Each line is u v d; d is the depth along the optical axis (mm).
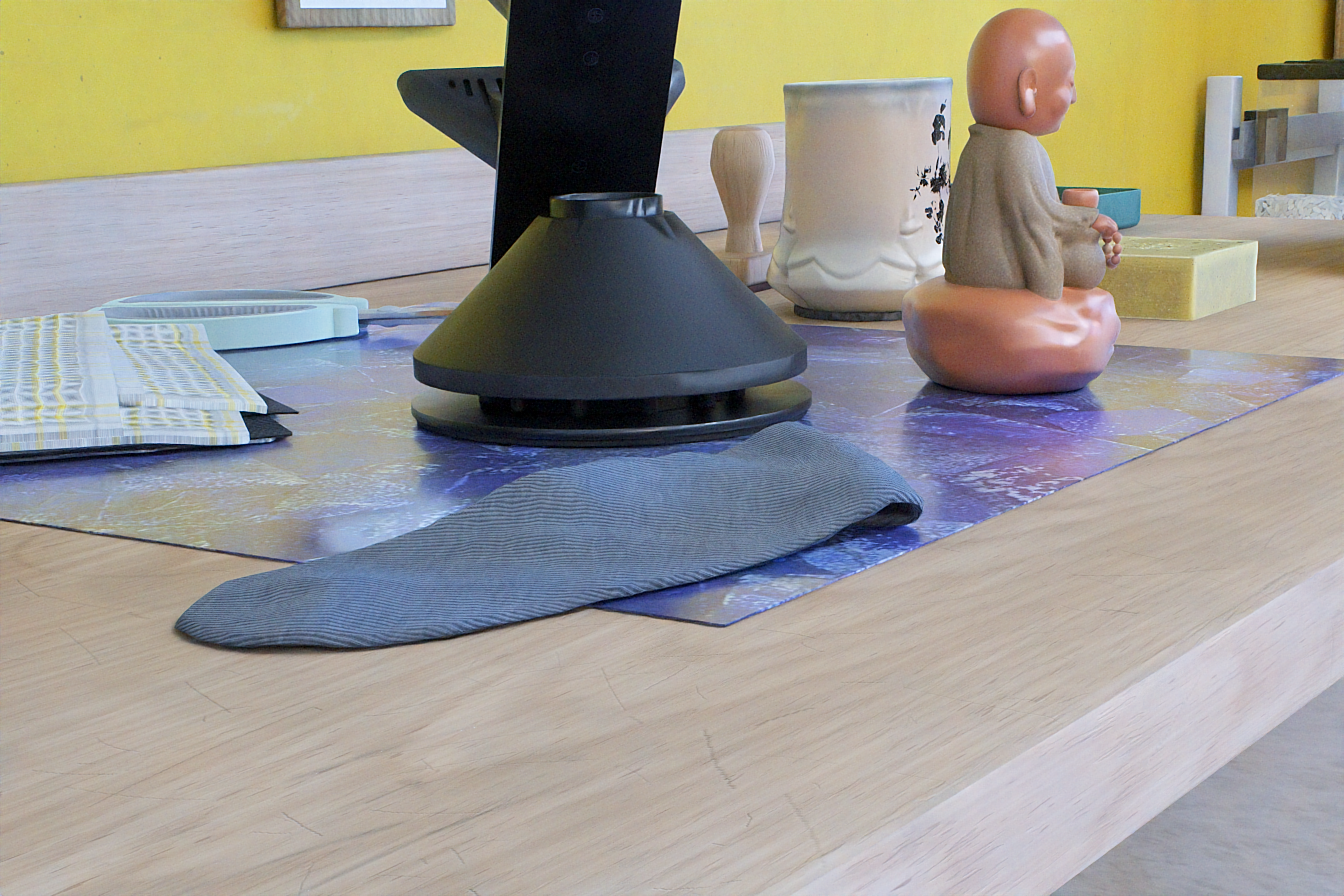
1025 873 383
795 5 1425
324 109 1085
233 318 859
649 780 363
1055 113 724
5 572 513
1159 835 1009
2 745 387
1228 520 546
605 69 694
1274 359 798
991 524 546
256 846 336
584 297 657
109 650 446
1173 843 1006
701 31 1342
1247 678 465
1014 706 400
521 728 392
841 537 530
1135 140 1900
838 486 533
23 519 565
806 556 512
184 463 636
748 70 1390
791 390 710
